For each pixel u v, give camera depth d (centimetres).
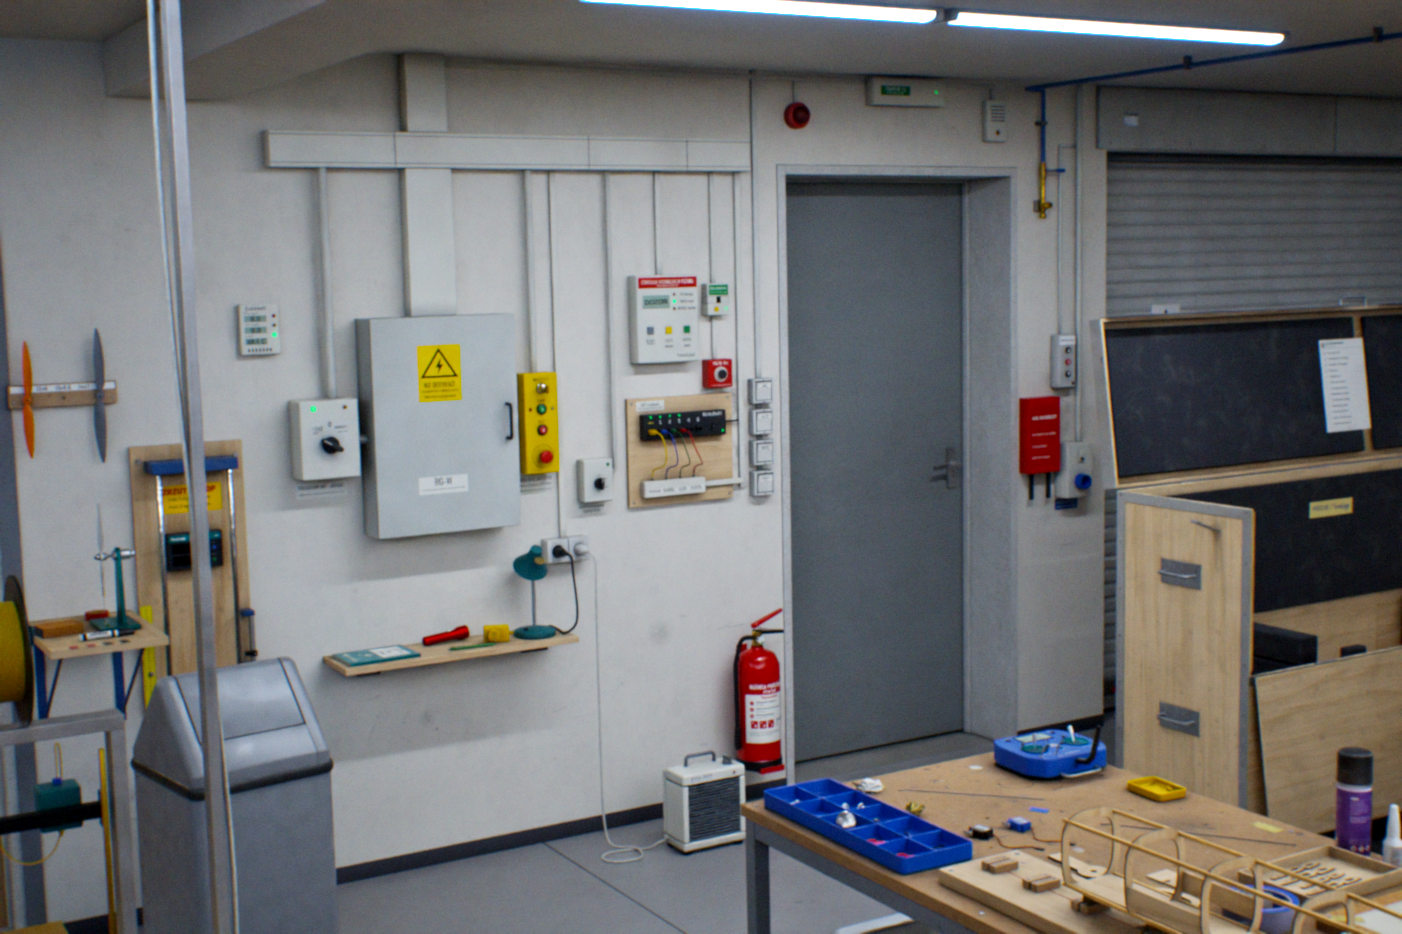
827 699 620.1
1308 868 256.9
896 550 629.8
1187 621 488.9
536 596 529.5
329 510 493.7
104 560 463.3
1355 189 721.0
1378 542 566.9
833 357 608.0
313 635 494.7
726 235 552.1
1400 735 497.6
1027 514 627.0
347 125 486.2
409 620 509.2
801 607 610.7
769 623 574.1
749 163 547.1
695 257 547.1
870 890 264.1
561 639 512.7
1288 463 551.5
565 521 530.7
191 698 400.8
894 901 258.9
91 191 453.1
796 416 602.3
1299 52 502.0
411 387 489.7
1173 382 525.0
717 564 561.7
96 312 456.4
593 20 431.5
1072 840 273.1
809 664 614.7
